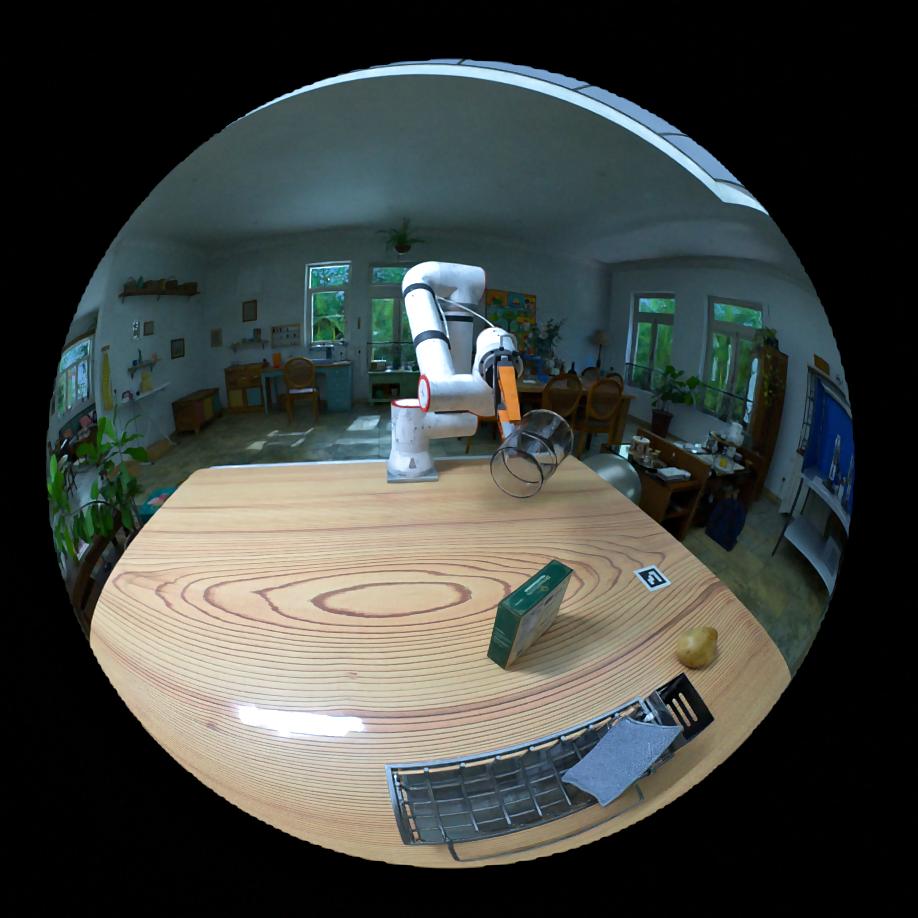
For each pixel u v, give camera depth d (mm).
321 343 5065
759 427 2269
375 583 561
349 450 3326
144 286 2029
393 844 115
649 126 709
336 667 383
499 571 609
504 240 4709
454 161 2079
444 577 589
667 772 162
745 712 173
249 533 654
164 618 360
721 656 334
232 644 373
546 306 5427
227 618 419
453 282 781
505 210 3365
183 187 1012
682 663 354
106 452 834
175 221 1692
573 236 3985
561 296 5389
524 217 3541
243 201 2146
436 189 2801
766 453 2259
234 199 1990
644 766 125
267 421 4302
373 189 2704
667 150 892
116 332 1803
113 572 386
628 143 1070
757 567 1496
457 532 730
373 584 558
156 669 250
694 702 189
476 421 973
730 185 745
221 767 148
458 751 276
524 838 125
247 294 4231
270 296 4369
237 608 446
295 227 3611
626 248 3876
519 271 5064
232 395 4546
